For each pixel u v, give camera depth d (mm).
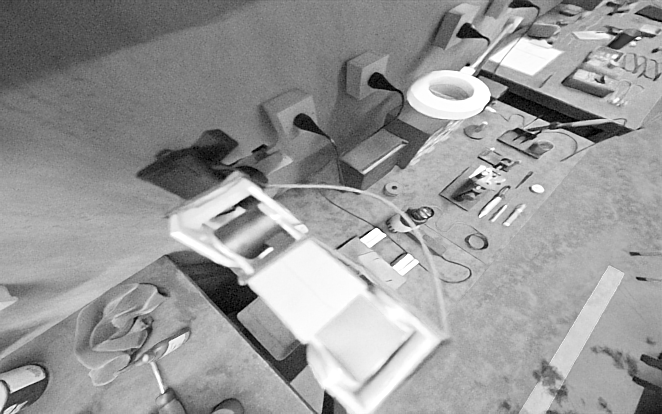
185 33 208
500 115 781
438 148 743
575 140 761
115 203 308
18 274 295
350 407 114
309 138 523
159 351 353
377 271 509
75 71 180
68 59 173
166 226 427
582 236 1360
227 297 1027
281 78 326
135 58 199
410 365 123
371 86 418
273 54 286
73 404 373
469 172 683
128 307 421
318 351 130
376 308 141
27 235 262
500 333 1121
